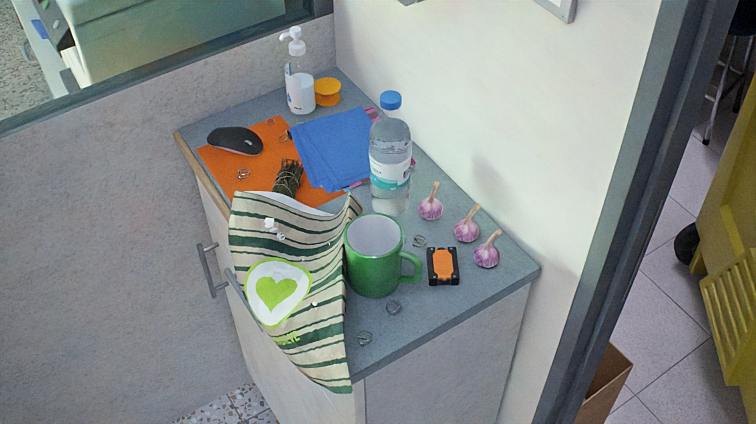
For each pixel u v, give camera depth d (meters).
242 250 1.078
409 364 1.031
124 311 1.506
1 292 1.284
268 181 1.197
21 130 1.111
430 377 1.102
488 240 1.043
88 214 1.295
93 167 1.238
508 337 1.178
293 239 1.096
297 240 1.099
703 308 2.106
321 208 1.156
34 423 1.558
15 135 1.110
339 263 0.997
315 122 1.271
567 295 1.043
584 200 0.920
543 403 1.243
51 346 1.444
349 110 1.293
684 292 2.148
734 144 1.787
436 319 1.010
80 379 1.557
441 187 1.187
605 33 0.766
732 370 1.685
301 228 1.112
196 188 1.410
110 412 1.691
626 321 2.079
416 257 0.981
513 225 1.097
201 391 1.852
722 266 1.808
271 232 1.075
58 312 1.398
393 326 1.003
